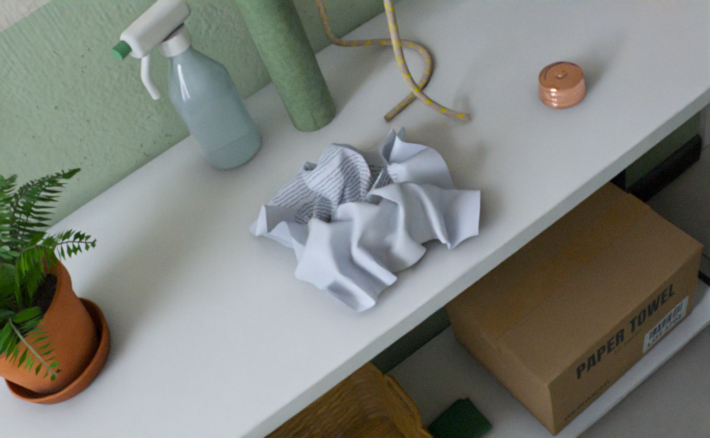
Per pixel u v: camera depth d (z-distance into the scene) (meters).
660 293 1.081
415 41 0.838
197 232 0.740
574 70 0.702
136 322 0.687
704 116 1.533
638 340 1.135
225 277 0.692
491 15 0.831
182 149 0.832
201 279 0.699
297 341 0.624
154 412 0.618
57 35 0.702
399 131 0.686
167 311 0.685
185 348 0.652
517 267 1.145
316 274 0.641
